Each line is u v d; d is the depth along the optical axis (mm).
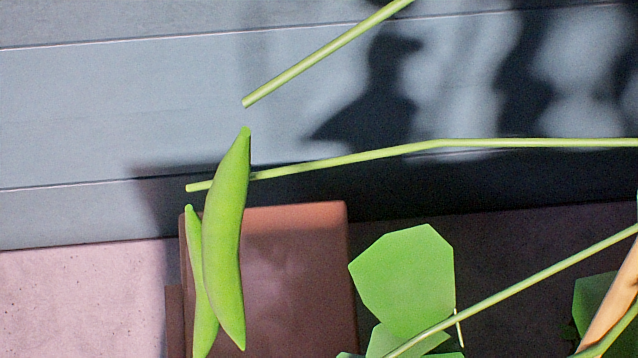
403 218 2084
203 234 681
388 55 1807
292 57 1791
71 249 2045
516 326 2034
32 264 2035
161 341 2005
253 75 1809
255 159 1946
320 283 1815
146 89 1808
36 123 1839
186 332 1788
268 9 1724
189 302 1799
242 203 662
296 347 1785
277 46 1772
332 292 1811
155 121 1862
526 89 1893
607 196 2098
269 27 1750
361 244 2066
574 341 2026
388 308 1164
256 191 1997
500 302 2045
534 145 829
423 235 1184
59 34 1718
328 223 1842
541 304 2047
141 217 2015
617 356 1129
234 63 1788
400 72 1835
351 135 1928
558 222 2090
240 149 632
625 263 910
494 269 2062
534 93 1901
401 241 1184
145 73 1784
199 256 916
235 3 1710
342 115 1893
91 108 1824
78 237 2036
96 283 2030
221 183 648
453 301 1178
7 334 1999
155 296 2027
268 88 626
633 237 2087
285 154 1944
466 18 1770
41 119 1830
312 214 1846
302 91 1843
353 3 1732
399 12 1753
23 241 2029
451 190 2045
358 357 1355
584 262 2071
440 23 1772
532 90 1896
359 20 1758
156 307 2022
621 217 2097
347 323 1799
